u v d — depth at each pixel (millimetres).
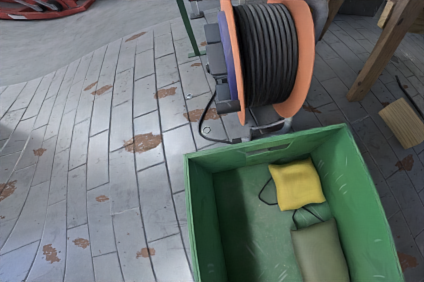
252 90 246
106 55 602
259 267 284
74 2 912
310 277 244
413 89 504
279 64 219
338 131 255
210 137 417
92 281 260
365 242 216
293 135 232
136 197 351
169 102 468
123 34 672
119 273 274
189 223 182
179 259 298
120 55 591
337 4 424
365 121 437
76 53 646
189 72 522
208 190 296
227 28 196
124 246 302
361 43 612
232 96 258
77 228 308
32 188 346
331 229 282
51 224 307
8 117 469
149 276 279
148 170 379
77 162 386
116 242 304
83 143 412
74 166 380
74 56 634
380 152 395
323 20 174
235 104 240
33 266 269
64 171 372
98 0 1033
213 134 421
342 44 599
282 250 297
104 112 460
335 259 248
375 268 190
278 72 228
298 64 225
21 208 322
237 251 297
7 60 653
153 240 312
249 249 298
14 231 299
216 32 246
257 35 198
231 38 183
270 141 228
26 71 607
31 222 307
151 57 568
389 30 263
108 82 520
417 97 487
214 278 201
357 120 438
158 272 284
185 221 331
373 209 196
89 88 514
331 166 297
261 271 280
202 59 550
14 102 507
